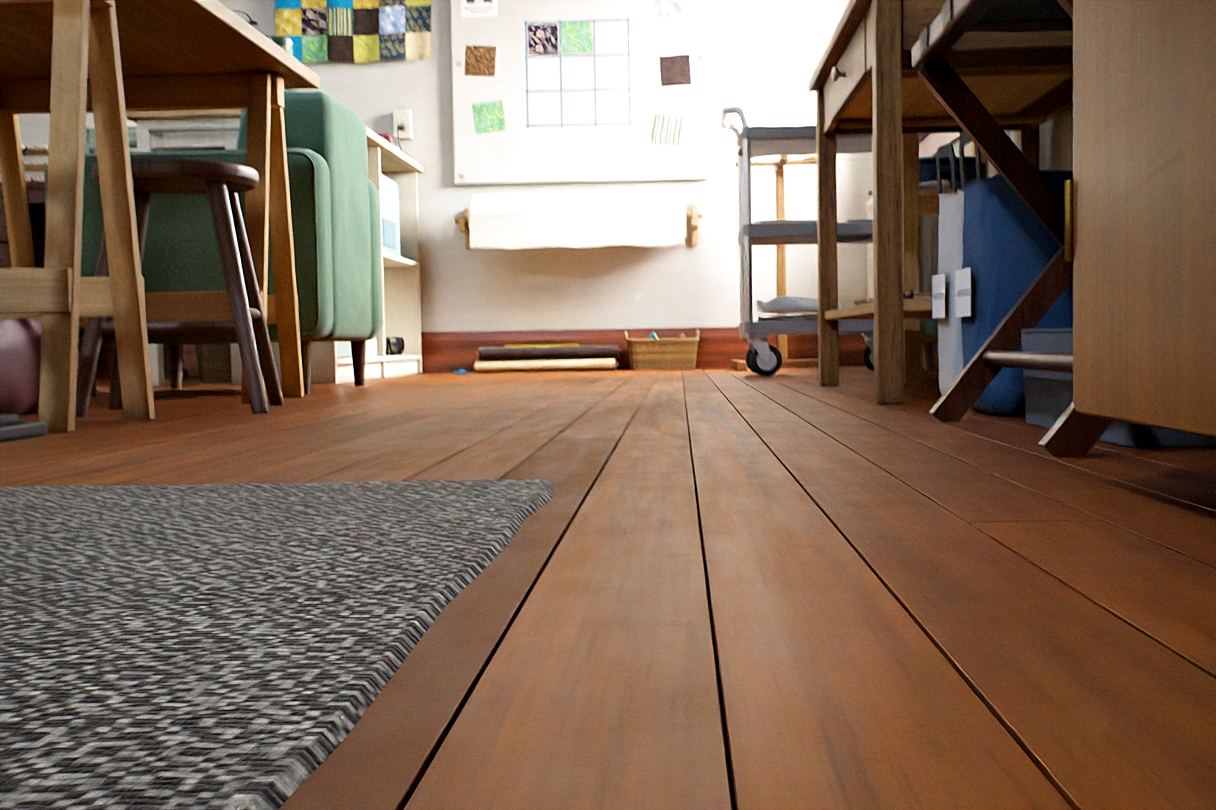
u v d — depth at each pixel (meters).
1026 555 0.682
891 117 2.219
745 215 4.025
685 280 5.391
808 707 0.407
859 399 2.438
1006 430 1.580
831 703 0.411
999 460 1.200
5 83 2.837
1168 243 0.783
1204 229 0.729
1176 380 0.774
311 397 2.986
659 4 5.311
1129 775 0.340
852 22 2.482
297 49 5.386
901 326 2.235
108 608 0.560
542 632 0.519
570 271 5.410
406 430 1.770
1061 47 2.227
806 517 0.841
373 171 4.687
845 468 1.153
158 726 0.382
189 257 3.148
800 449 1.359
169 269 3.150
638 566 0.668
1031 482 1.017
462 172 5.380
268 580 0.620
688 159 5.336
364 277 3.552
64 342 1.864
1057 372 1.538
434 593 0.581
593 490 1.014
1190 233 0.749
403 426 1.859
